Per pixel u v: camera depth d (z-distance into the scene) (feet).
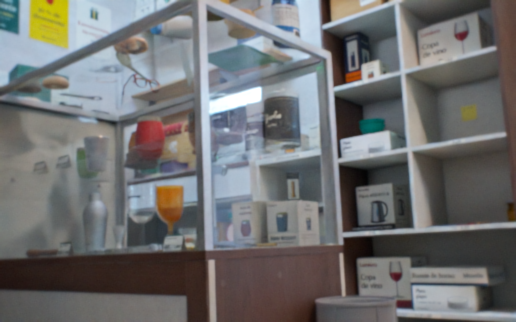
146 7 13.534
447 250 9.068
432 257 9.222
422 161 8.579
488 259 8.633
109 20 13.674
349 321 3.881
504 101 7.461
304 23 11.484
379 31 9.791
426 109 8.996
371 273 9.089
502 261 8.496
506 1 8.203
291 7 4.899
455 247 8.987
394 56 10.018
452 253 9.010
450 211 9.093
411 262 8.691
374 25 9.512
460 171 9.044
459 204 9.007
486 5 8.894
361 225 9.467
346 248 9.223
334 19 9.604
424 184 8.522
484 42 8.511
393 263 8.851
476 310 7.719
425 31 8.912
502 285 8.464
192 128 4.793
